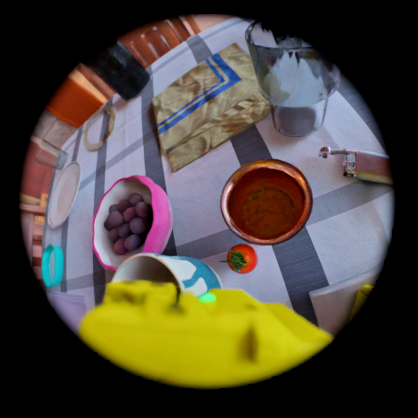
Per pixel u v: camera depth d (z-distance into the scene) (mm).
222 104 253
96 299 265
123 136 366
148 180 210
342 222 148
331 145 171
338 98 179
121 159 341
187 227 224
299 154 185
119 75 332
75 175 416
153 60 619
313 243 155
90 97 1183
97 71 310
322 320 120
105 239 235
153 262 139
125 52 312
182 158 260
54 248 345
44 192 2240
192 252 210
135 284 52
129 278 135
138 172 302
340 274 137
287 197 177
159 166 281
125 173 320
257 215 186
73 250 337
